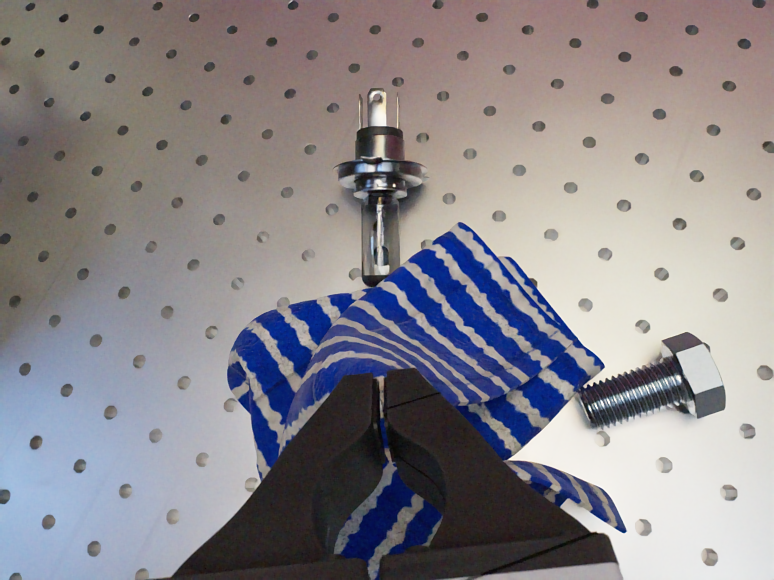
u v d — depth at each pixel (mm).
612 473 257
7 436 292
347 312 254
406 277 269
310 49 341
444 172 308
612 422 250
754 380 261
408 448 158
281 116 330
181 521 271
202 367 292
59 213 327
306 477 149
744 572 240
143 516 274
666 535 247
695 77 309
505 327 270
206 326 298
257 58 343
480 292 277
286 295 298
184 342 297
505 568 113
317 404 211
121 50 357
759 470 251
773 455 252
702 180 291
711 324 271
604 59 318
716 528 246
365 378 177
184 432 283
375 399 172
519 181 302
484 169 306
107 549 271
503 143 310
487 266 281
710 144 297
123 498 277
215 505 271
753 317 269
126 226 320
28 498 282
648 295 278
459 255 281
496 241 294
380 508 245
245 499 271
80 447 287
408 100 324
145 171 329
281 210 312
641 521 261
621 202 296
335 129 323
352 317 250
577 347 264
